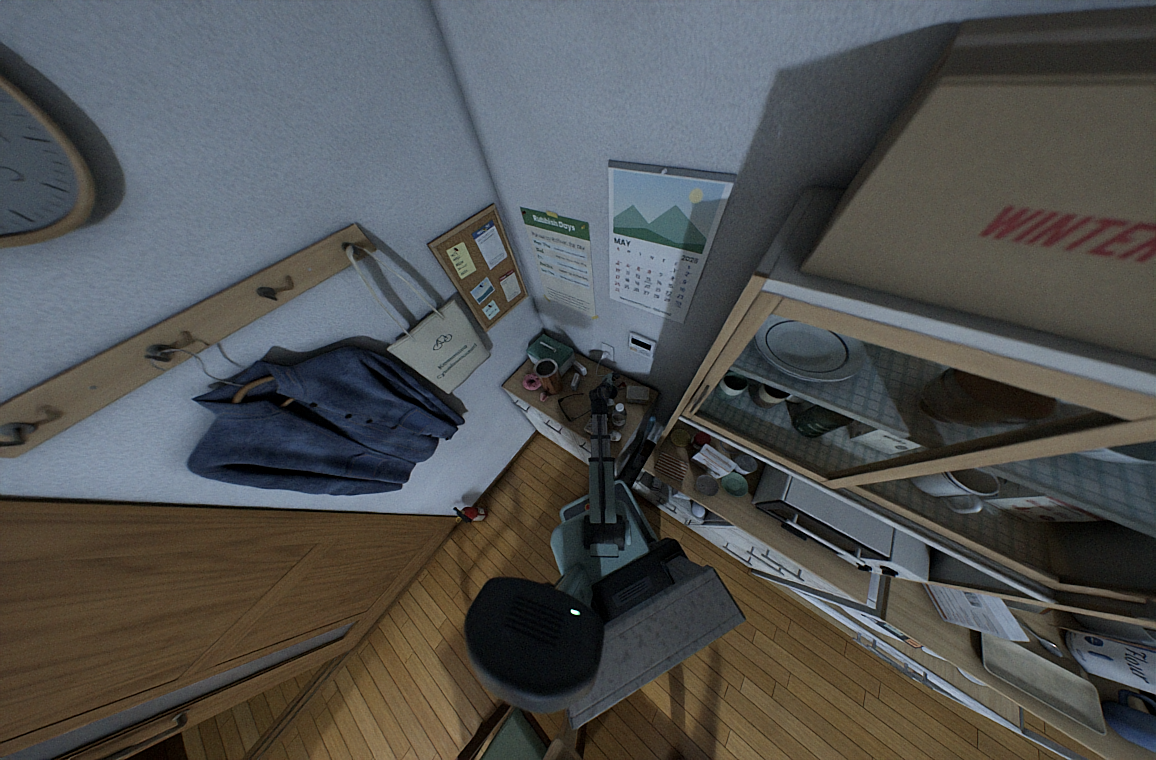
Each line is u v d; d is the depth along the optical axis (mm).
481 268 974
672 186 570
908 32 308
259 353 611
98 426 485
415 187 701
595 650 362
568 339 1444
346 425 798
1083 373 239
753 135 444
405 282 794
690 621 552
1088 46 188
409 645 1520
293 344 653
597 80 506
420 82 612
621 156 585
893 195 241
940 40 301
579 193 716
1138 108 159
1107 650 655
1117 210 186
